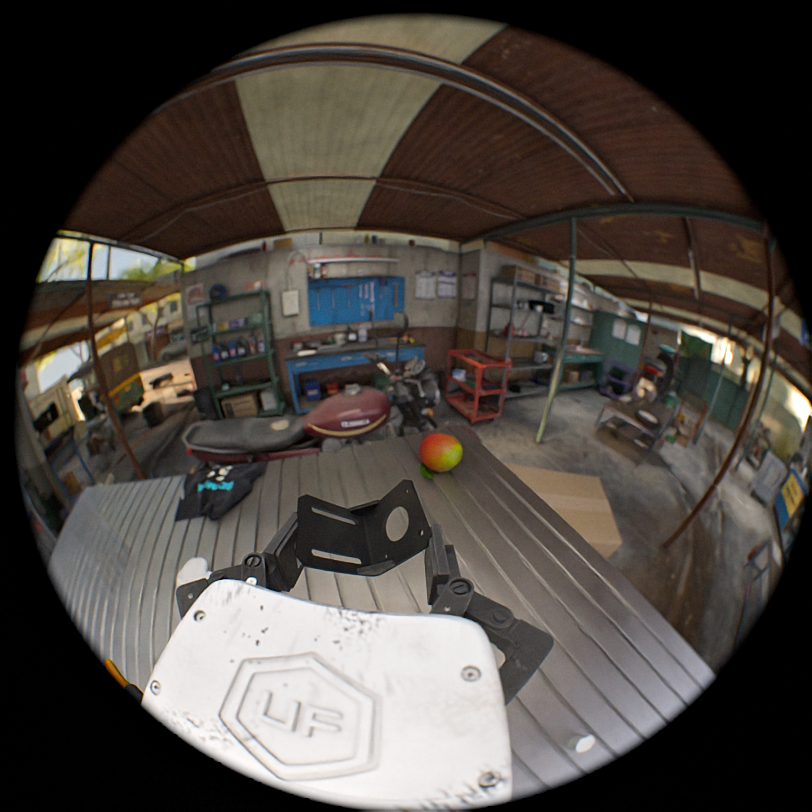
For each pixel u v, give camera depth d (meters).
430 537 0.108
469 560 0.390
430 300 3.091
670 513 1.126
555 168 0.733
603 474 1.788
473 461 0.679
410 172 1.124
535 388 3.511
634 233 1.081
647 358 5.193
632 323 3.051
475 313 2.952
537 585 0.319
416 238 2.798
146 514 0.313
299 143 0.567
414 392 1.186
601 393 3.815
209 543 0.334
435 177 1.191
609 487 1.617
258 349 2.484
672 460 1.780
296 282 2.316
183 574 0.235
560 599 0.280
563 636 0.209
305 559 0.092
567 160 0.602
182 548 0.295
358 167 0.980
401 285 2.827
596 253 2.029
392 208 1.806
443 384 3.604
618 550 1.030
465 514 0.500
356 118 0.464
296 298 2.373
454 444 0.573
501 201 1.449
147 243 0.680
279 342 2.568
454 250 3.195
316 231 2.177
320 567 0.095
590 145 0.364
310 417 1.019
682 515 1.041
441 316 3.268
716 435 2.176
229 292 1.986
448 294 3.132
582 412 3.066
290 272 2.224
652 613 0.160
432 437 0.614
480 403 2.980
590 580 0.296
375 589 0.341
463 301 3.144
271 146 0.498
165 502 0.381
